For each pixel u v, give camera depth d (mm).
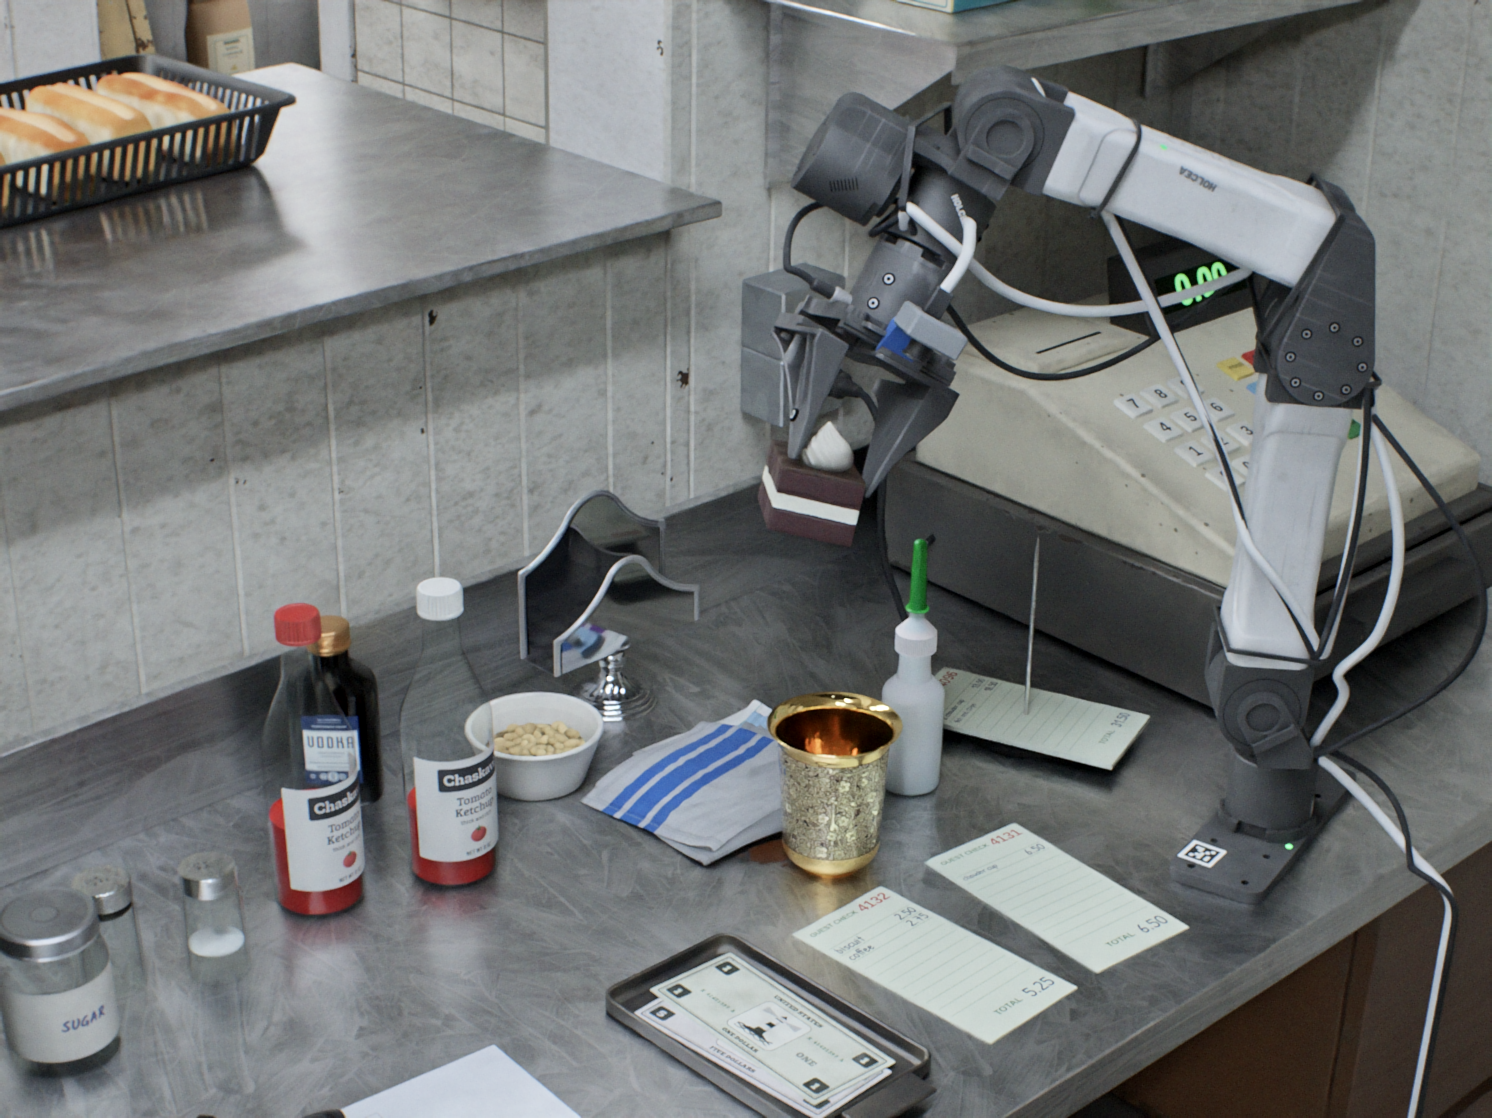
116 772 1696
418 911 1657
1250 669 1688
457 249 1726
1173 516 1922
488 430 1852
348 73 3272
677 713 1913
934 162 1544
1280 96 2249
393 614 1829
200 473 1678
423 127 2008
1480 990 1967
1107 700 1956
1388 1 2136
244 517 1718
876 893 1695
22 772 1639
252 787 1791
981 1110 1487
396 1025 1541
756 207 1968
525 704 1839
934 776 1814
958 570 2095
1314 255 1536
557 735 1809
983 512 2052
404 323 1758
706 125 1897
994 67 1550
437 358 1792
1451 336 2203
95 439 1607
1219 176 1535
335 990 1572
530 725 1821
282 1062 1502
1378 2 2141
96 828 1700
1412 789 1847
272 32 6422
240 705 1755
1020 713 1902
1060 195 1531
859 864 1702
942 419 1542
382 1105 1468
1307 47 2210
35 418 1568
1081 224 2272
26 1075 1477
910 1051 1527
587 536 1872
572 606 1887
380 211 1802
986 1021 1567
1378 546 1994
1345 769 1849
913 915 1672
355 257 1706
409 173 1890
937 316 1484
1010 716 1897
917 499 2103
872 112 1520
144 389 1621
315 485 1754
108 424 1610
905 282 1542
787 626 2052
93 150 1755
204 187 1849
